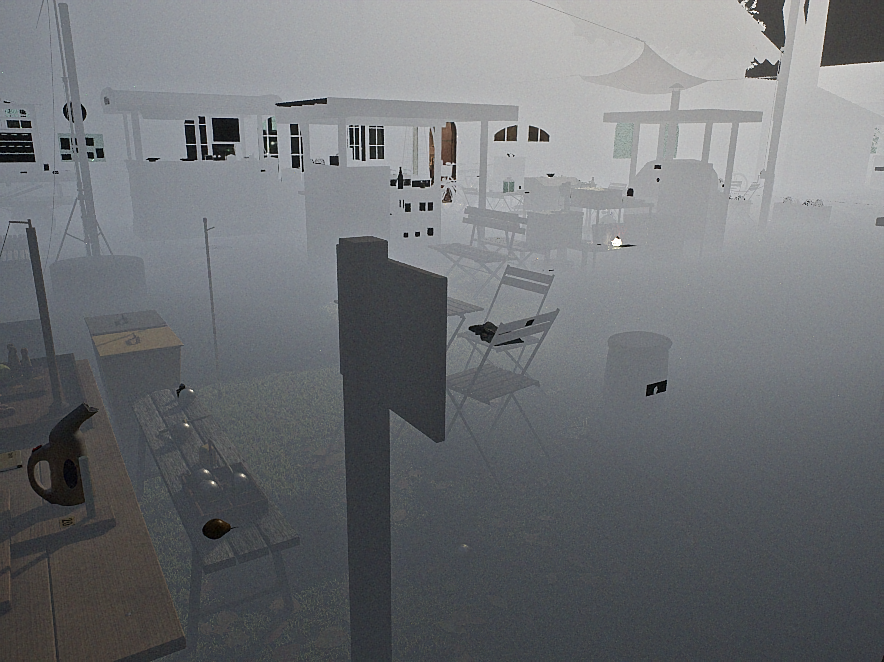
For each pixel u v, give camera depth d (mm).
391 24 16591
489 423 3912
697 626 2270
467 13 18443
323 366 4815
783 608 2395
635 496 3090
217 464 2504
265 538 2032
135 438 3311
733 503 3087
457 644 2182
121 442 3366
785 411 4151
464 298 6904
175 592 2413
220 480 2327
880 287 7673
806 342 5519
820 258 9616
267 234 11007
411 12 17311
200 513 2053
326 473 3318
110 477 1733
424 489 3178
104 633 1191
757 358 5077
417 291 1174
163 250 9699
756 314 6362
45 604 1262
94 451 1874
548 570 2584
